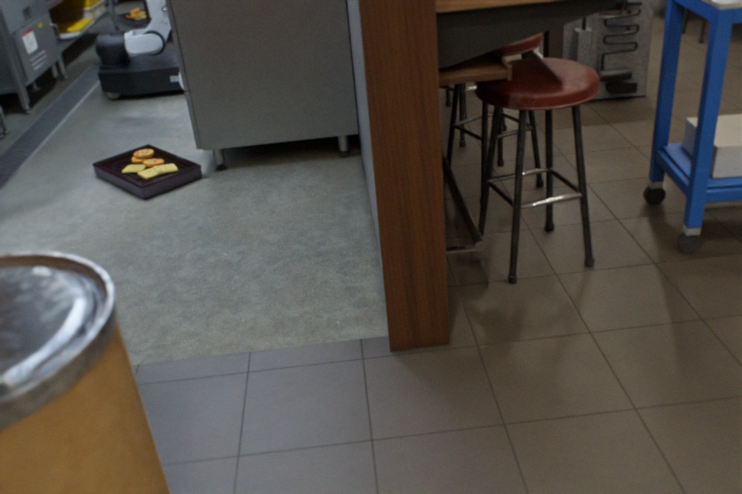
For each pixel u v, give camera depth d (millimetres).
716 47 1904
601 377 1750
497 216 2536
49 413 865
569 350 1851
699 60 3954
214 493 1531
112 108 4094
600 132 3148
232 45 2852
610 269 2172
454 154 3069
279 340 1996
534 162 2684
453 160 3012
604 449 1547
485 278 2186
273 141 3053
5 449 837
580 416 1640
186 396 1819
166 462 1623
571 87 1887
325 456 1598
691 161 2272
